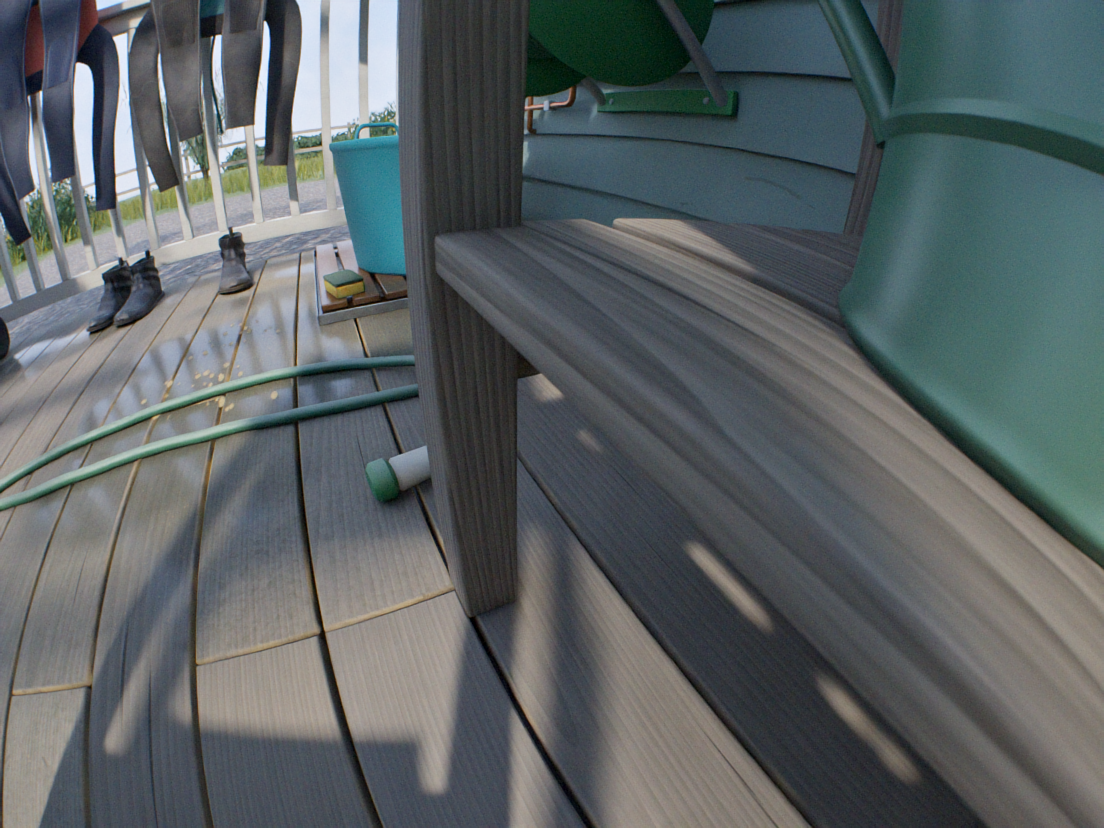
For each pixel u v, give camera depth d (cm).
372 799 21.3
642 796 21.0
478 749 23.5
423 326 19.1
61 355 66.5
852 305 9.9
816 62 36.7
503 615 32.8
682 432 6.5
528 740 24.3
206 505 38.3
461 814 19.6
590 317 9.4
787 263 16.7
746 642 30.7
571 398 9.4
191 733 19.7
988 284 5.1
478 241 15.1
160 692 21.2
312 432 50.5
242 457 45.4
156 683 21.7
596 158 81.0
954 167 5.3
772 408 6.7
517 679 28.2
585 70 41.7
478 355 20.3
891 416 6.7
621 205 79.3
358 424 52.5
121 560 29.9
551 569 36.9
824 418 6.5
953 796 15.6
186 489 39.7
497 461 24.5
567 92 82.6
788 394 7.1
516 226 17.8
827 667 27.9
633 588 35.5
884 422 6.6
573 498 44.3
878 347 8.1
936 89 5.3
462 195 15.9
